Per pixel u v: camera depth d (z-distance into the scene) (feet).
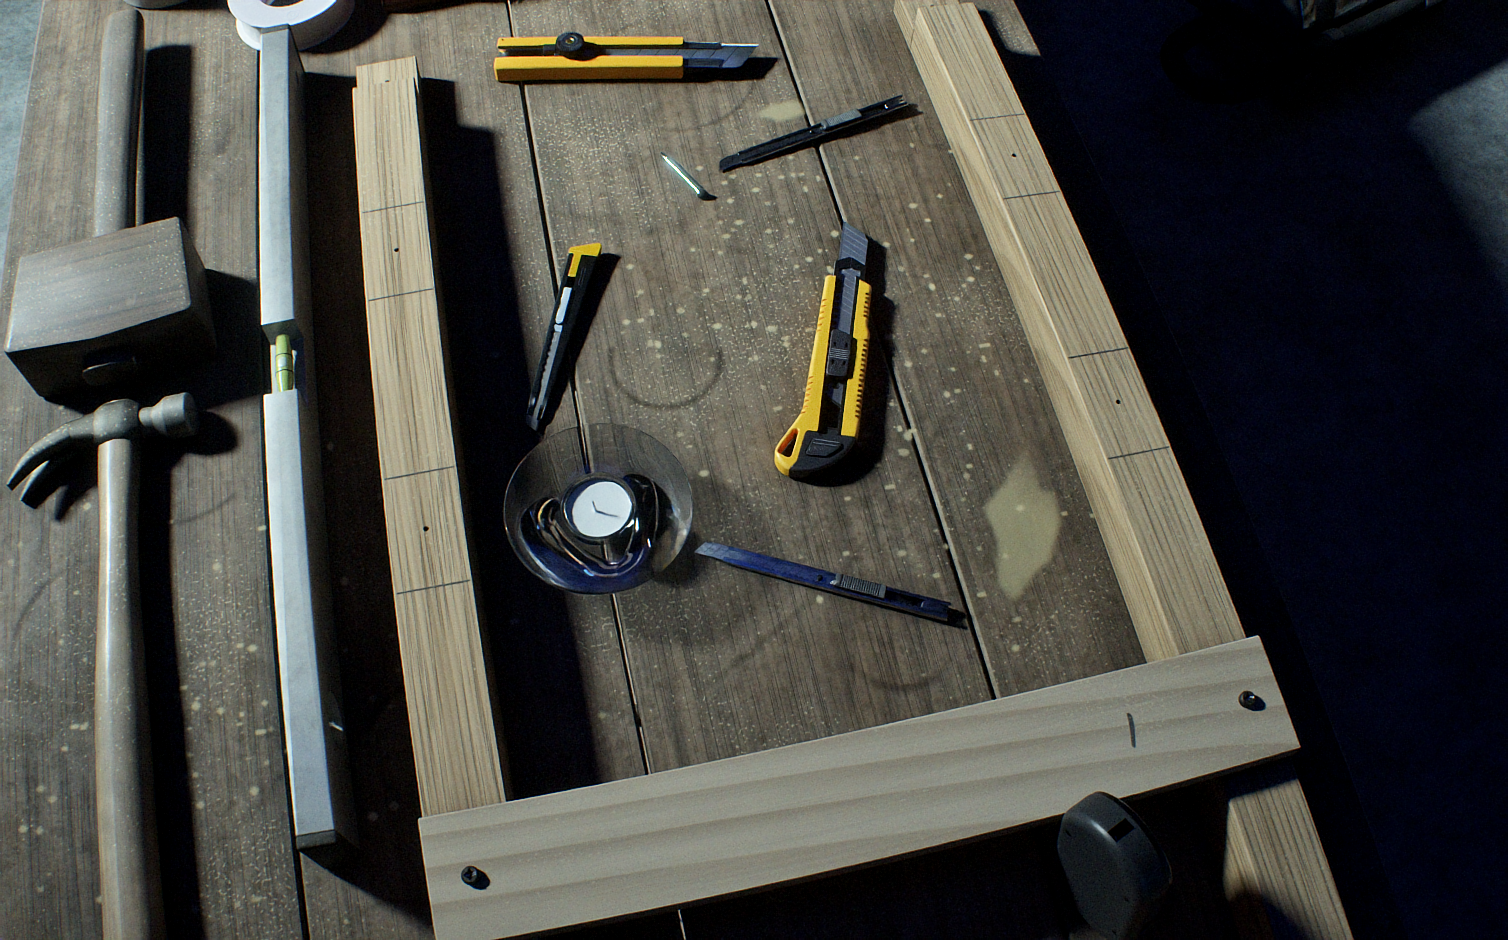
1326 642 5.132
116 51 2.899
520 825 2.044
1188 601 2.339
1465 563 5.334
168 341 2.544
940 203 2.934
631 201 2.893
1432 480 5.524
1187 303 5.899
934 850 2.088
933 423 2.660
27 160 2.898
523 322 2.728
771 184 2.935
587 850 2.031
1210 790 2.233
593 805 2.066
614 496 2.440
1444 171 6.437
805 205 2.910
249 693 2.318
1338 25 6.148
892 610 2.464
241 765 2.254
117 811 2.109
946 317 2.785
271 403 2.414
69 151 2.914
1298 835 2.138
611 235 2.846
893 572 2.501
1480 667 5.105
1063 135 3.058
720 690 2.374
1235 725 2.178
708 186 2.923
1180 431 2.682
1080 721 2.171
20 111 6.178
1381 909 2.222
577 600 2.442
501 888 1.994
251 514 2.489
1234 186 6.265
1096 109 6.452
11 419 2.561
